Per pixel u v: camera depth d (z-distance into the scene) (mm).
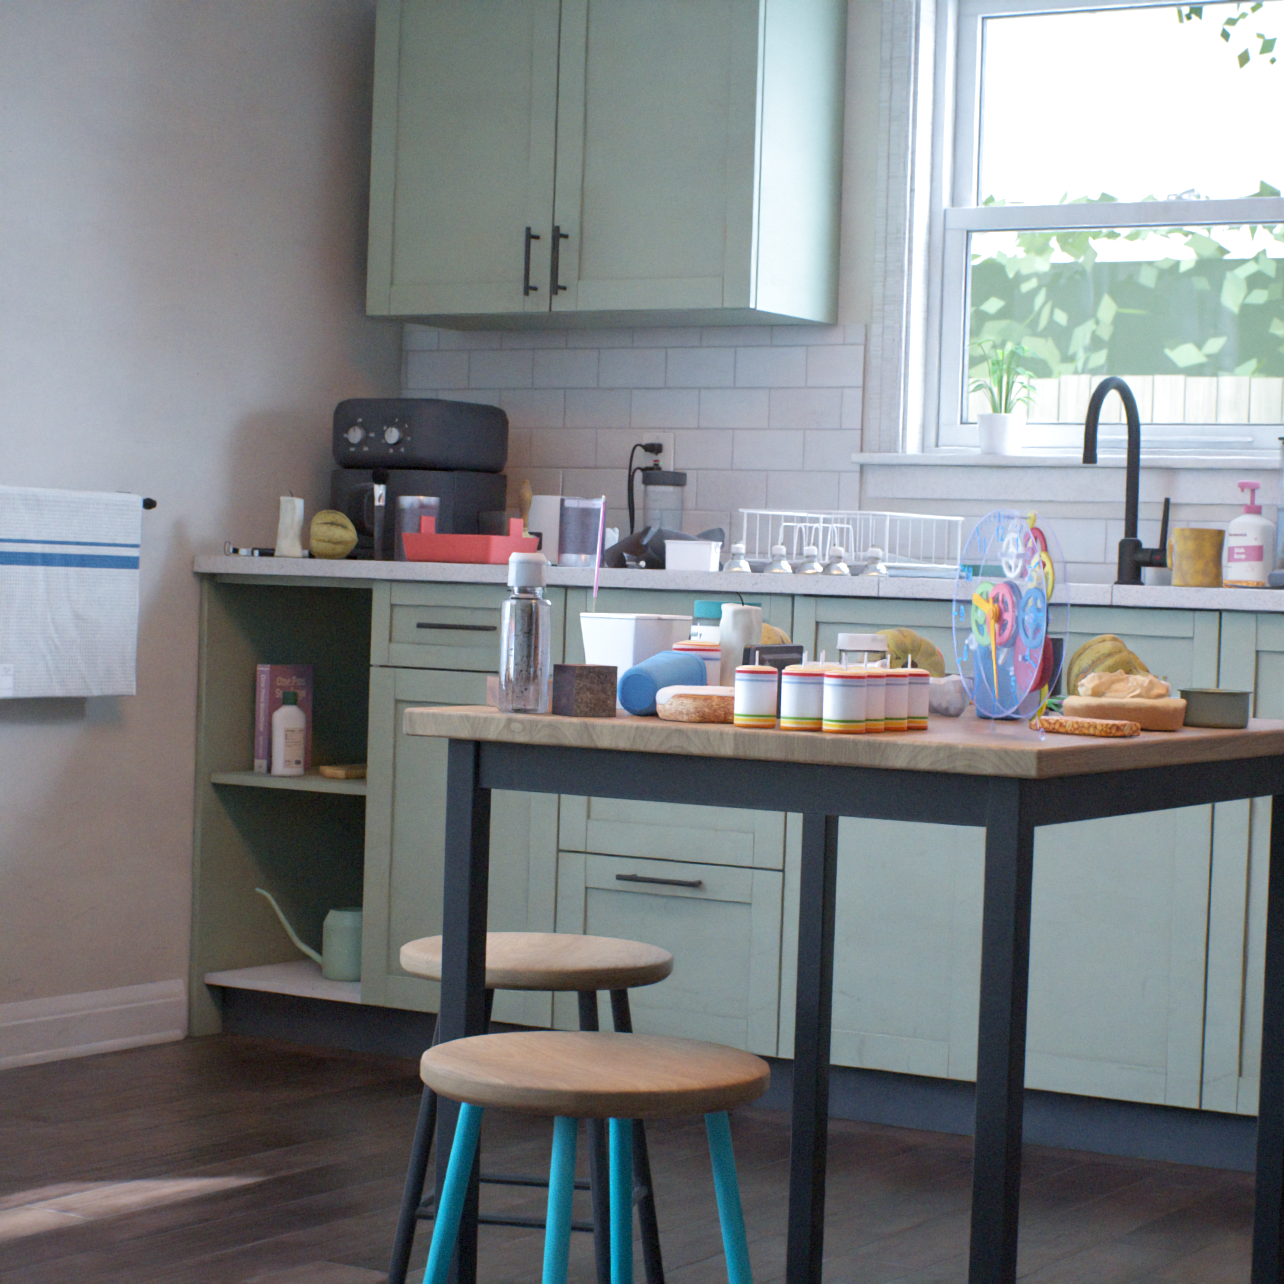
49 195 5285
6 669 5134
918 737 2787
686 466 5825
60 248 5315
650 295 5491
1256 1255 3383
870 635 3170
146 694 5560
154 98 5510
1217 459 5225
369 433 5713
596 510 5277
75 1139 4631
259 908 5831
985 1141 2736
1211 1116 4701
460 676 5360
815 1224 3693
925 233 5620
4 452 5218
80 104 5342
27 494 5155
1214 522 5261
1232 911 4604
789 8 5458
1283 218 5281
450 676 5372
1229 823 4607
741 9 5390
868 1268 3943
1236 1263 4028
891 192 5591
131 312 5482
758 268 5398
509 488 6041
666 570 5108
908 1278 3892
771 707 2860
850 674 2802
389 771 5442
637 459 5883
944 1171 4615
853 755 2770
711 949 5099
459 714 3003
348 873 6069
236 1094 5080
